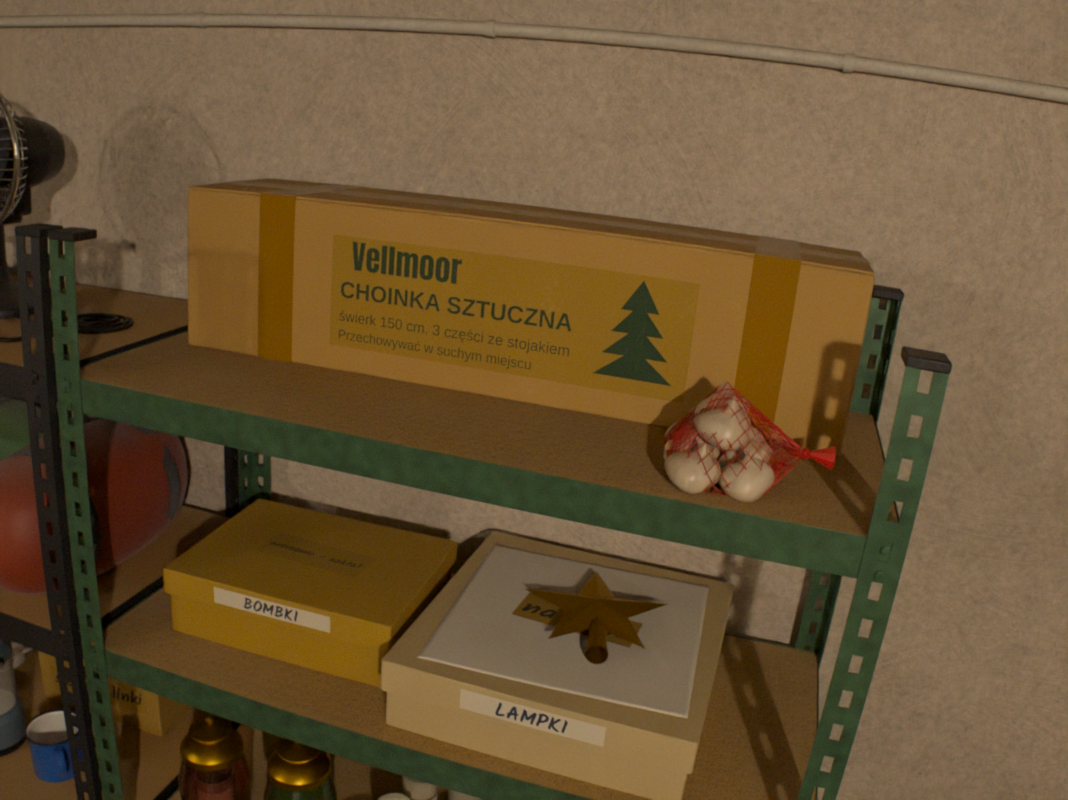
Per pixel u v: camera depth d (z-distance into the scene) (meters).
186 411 0.917
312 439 0.880
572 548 1.312
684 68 1.081
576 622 1.041
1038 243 1.016
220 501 1.477
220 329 1.093
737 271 0.907
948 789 1.247
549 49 1.121
